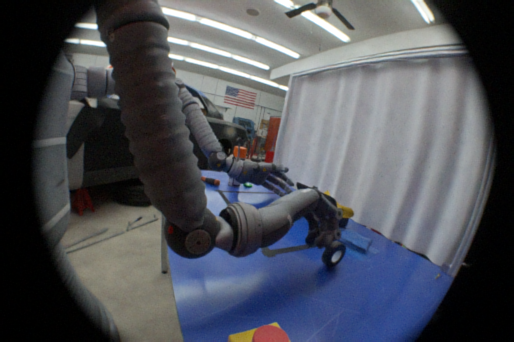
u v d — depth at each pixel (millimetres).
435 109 566
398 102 696
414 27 2055
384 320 279
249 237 276
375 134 788
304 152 1223
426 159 596
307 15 2614
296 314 292
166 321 804
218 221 302
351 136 897
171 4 2759
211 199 761
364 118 857
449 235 473
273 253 481
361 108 865
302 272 420
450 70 499
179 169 221
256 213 303
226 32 3808
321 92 1127
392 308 310
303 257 485
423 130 598
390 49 2487
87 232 1245
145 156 206
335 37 3151
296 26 3110
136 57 179
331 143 1016
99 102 1219
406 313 291
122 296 849
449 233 475
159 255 1322
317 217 463
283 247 519
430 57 543
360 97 864
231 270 384
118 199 1867
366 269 457
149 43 184
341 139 970
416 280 407
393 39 2424
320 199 388
